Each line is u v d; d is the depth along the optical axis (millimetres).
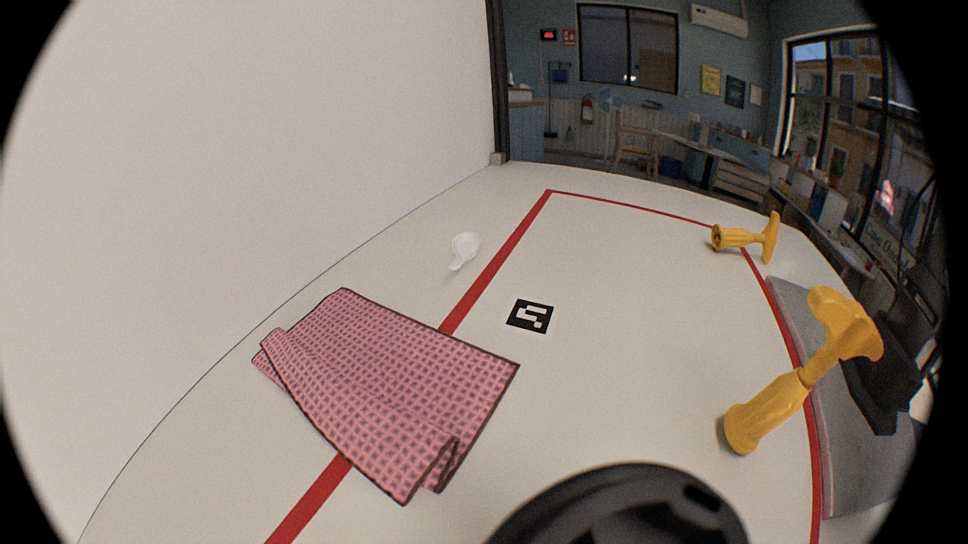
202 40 124
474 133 696
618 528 53
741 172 1021
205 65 145
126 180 114
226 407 203
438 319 300
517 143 2434
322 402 202
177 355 198
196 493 118
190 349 215
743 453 117
